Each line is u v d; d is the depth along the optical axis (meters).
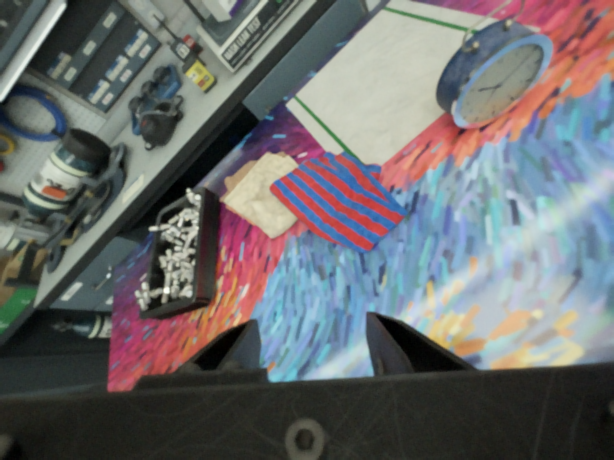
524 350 0.262
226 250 0.572
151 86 1.157
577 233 0.274
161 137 0.883
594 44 0.333
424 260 0.345
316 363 0.371
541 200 0.301
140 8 1.028
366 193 0.408
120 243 0.990
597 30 0.337
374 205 0.395
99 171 1.085
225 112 0.819
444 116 0.409
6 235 1.245
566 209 0.286
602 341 0.237
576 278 0.262
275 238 0.506
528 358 0.259
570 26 0.357
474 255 0.317
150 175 0.883
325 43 0.808
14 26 0.822
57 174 0.952
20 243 1.288
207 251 0.568
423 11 0.521
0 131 1.116
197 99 0.914
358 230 0.388
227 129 1.535
